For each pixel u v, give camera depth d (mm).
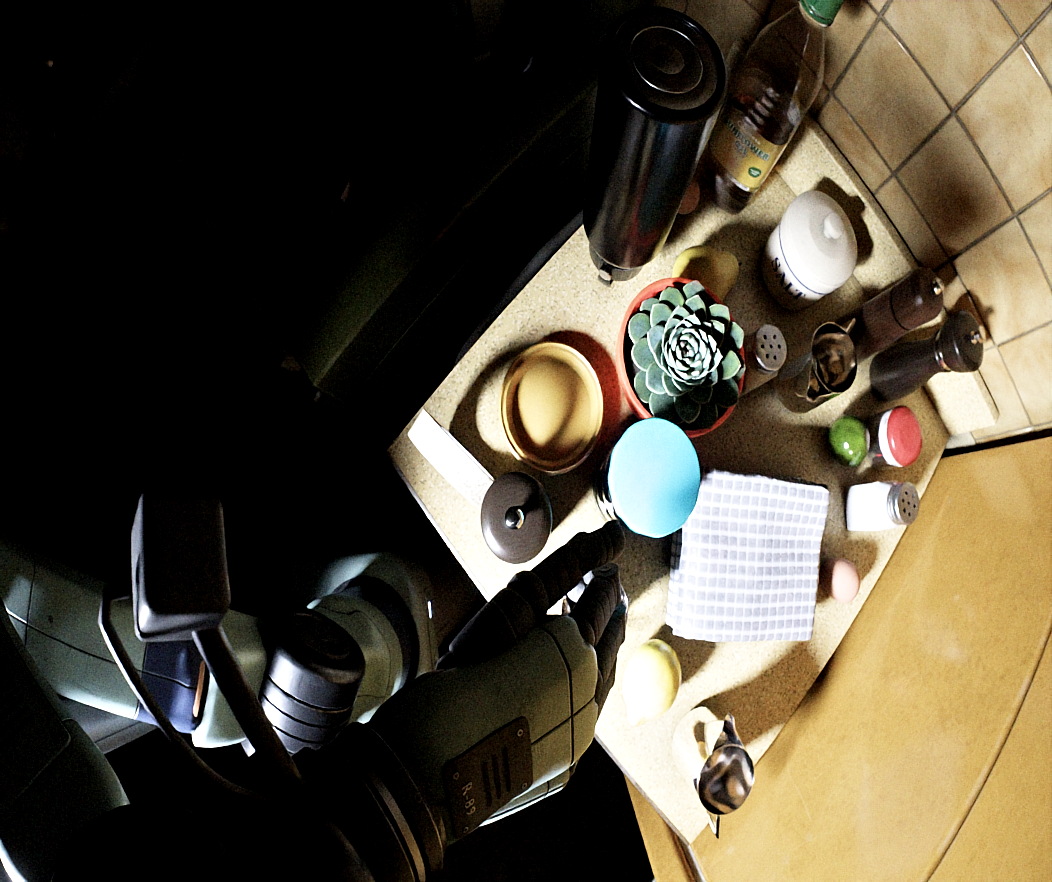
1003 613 312
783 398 500
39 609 193
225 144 572
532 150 595
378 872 114
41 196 523
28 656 109
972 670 313
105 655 234
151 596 75
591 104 623
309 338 550
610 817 1339
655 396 416
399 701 161
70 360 830
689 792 484
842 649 515
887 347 534
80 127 536
